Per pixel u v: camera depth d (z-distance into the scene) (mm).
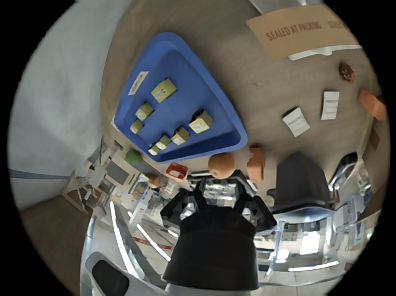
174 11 72
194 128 205
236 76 140
